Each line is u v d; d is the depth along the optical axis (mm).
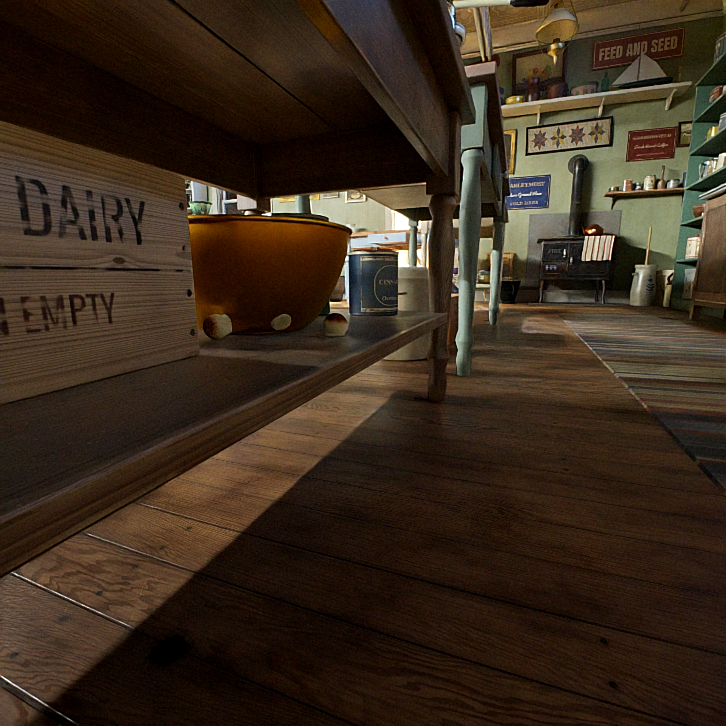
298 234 452
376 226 5435
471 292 1075
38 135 231
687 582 348
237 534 424
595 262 4133
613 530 425
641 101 4134
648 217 4315
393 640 297
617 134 4268
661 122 4108
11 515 119
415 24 493
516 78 4478
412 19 484
